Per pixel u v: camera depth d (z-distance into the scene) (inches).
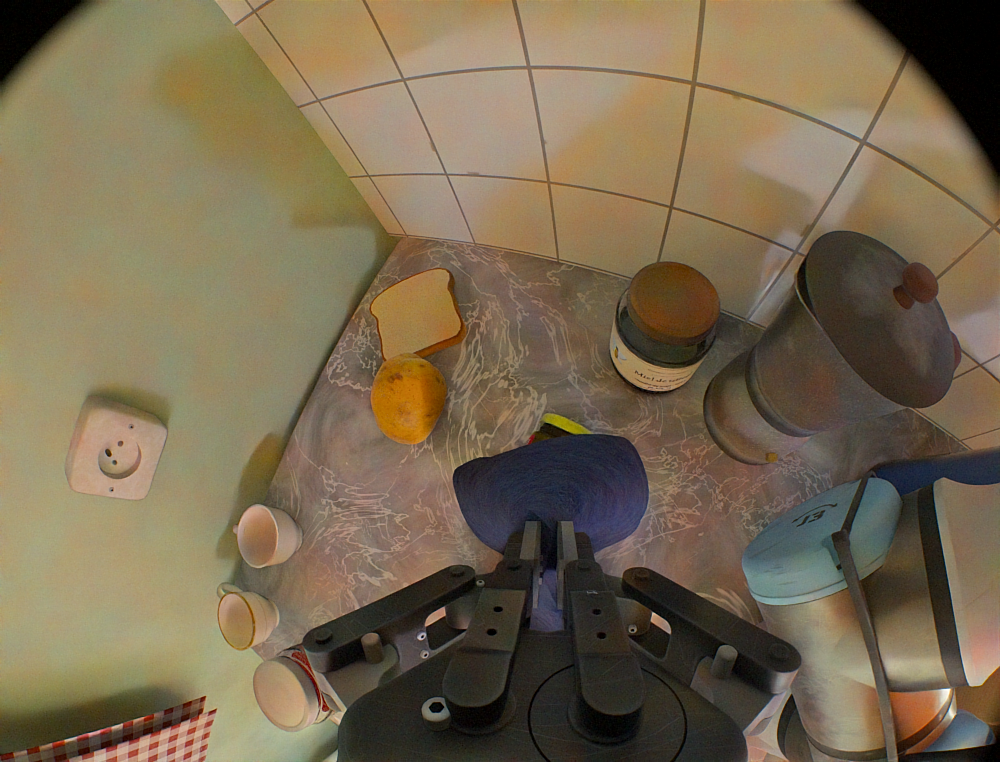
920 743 2.01
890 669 2.60
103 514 9.41
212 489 14.08
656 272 8.95
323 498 15.16
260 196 10.37
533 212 11.84
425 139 9.88
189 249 9.12
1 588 5.67
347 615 3.63
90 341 7.35
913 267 2.83
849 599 3.43
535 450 8.51
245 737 21.52
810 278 4.45
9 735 4.92
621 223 10.37
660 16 3.44
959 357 3.29
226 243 10.24
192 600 14.51
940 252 3.56
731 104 4.60
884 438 8.74
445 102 8.02
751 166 5.80
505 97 7.24
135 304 8.29
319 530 14.92
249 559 13.40
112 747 7.69
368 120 9.52
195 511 13.52
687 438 11.41
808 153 4.45
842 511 4.25
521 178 10.34
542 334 13.72
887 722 2.41
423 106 8.38
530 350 13.74
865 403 4.43
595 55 5.04
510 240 14.15
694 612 3.11
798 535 4.83
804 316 4.75
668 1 3.02
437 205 13.56
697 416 11.43
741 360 9.06
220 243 10.03
